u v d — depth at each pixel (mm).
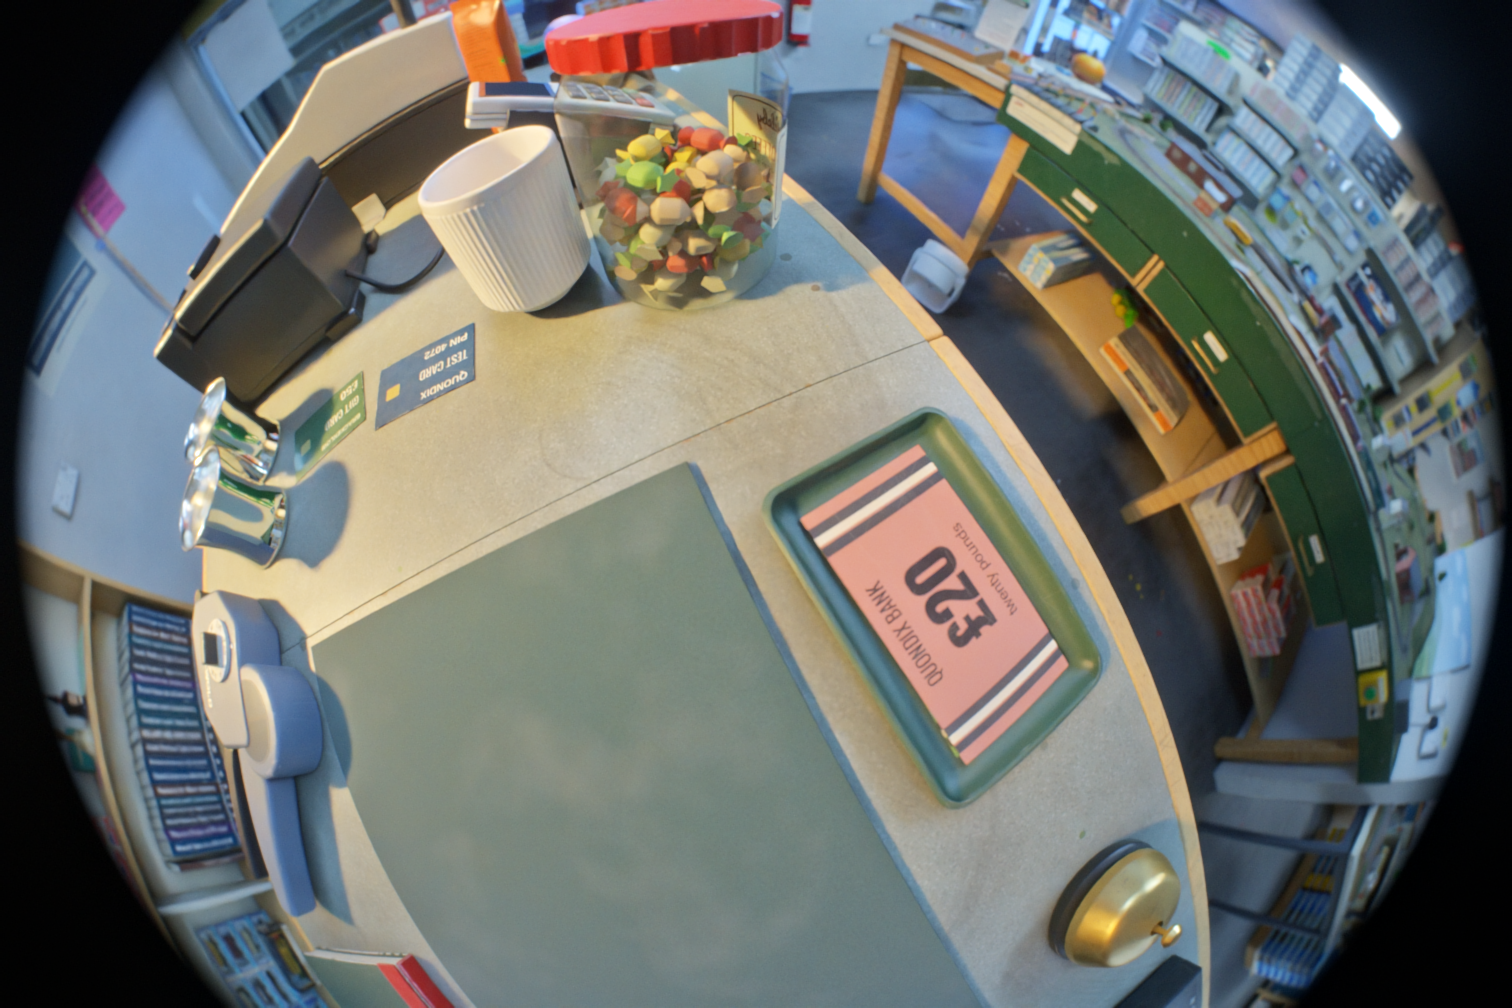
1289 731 607
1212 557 929
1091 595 187
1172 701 949
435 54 198
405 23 160
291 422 213
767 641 176
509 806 143
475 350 231
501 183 144
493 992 95
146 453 405
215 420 135
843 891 135
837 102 2172
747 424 215
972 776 151
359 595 175
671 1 119
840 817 149
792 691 169
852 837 145
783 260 259
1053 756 158
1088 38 1915
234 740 97
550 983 105
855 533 190
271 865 74
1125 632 179
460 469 203
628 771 154
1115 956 76
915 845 146
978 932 124
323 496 194
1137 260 731
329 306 218
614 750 157
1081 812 146
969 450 196
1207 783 811
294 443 206
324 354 236
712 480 204
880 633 175
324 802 127
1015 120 795
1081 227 834
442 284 255
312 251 183
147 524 388
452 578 179
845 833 146
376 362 230
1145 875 100
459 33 172
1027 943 117
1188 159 669
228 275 124
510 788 146
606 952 118
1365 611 288
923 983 111
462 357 228
